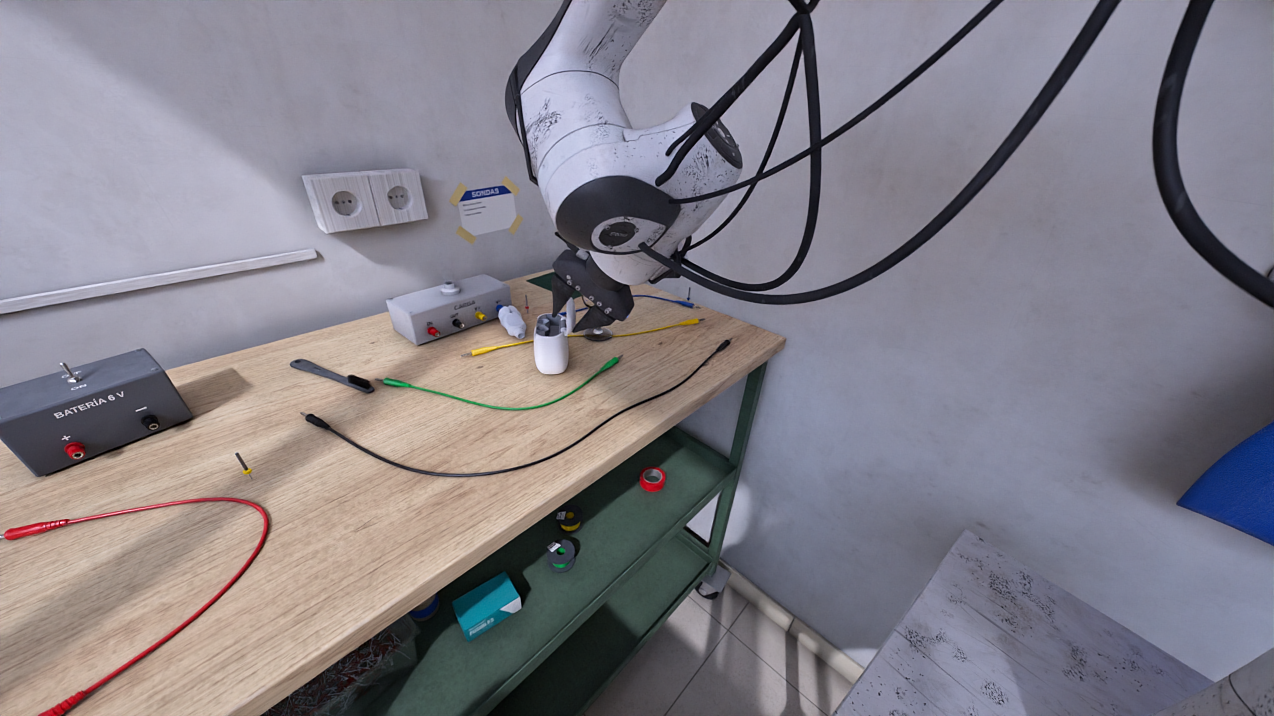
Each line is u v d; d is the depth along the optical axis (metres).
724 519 1.047
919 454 0.757
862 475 0.849
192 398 0.562
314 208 0.680
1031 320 0.586
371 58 0.669
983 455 0.687
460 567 0.393
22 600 0.334
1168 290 0.490
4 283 0.499
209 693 0.290
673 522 0.854
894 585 0.889
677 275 0.481
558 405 0.589
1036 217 0.545
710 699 1.022
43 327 0.534
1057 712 0.337
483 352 0.692
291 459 0.479
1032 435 0.632
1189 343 0.493
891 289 0.694
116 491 0.429
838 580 0.987
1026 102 0.515
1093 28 0.168
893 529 0.844
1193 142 0.441
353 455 0.490
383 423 0.539
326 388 0.595
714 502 1.193
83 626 0.321
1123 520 0.592
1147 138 0.461
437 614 0.680
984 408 0.663
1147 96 0.451
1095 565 0.634
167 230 0.582
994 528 0.714
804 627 1.110
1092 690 0.352
